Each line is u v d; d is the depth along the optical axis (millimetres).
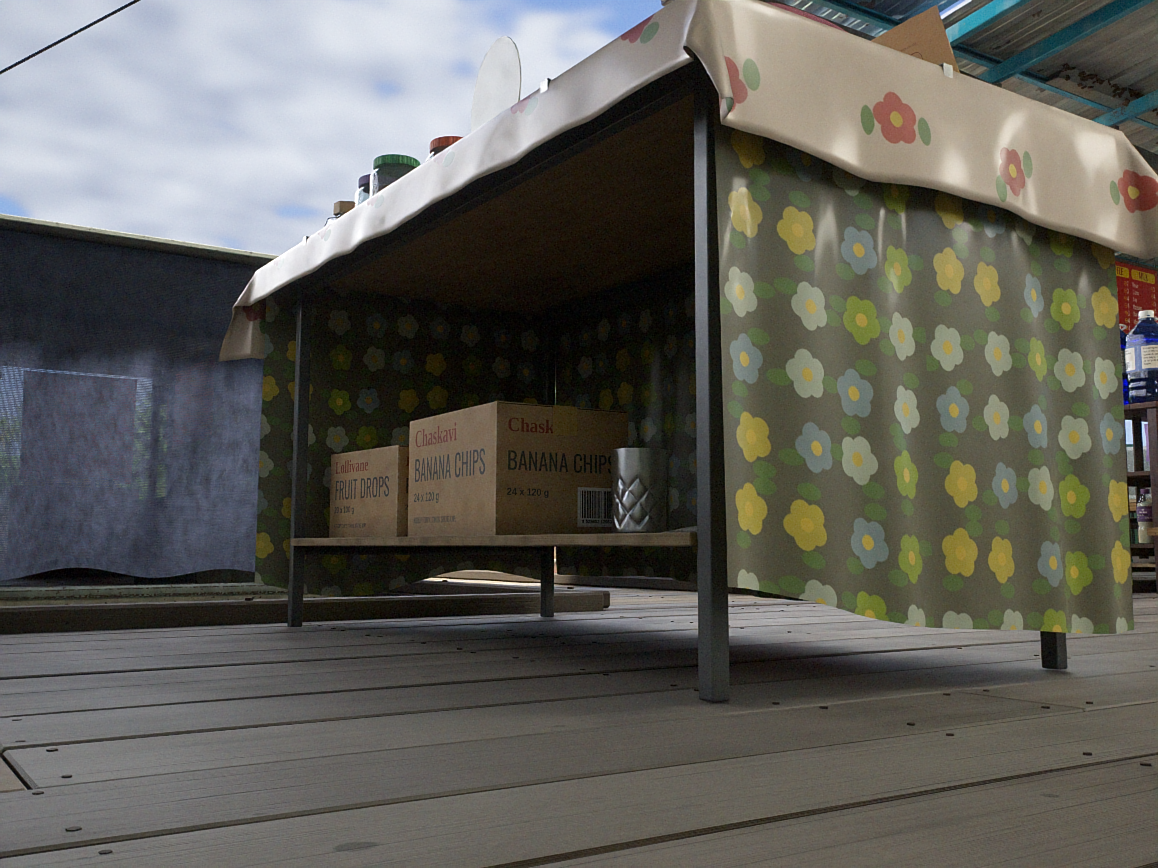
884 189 1355
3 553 3838
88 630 2292
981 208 1461
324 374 2532
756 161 1247
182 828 681
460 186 1632
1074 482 1523
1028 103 1510
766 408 1220
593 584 4850
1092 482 1531
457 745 961
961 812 728
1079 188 1541
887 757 918
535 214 1986
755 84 1207
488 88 1837
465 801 752
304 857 616
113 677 1480
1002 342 1457
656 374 2524
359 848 634
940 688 1379
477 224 2048
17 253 3942
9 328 3902
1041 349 1508
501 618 2672
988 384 1430
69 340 4015
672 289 2386
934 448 1367
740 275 1213
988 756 926
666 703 1237
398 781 813
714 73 1113
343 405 2558
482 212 1975
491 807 735
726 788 796
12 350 3901
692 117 1537
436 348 2696
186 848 635
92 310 4061
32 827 682
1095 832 680
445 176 1682
